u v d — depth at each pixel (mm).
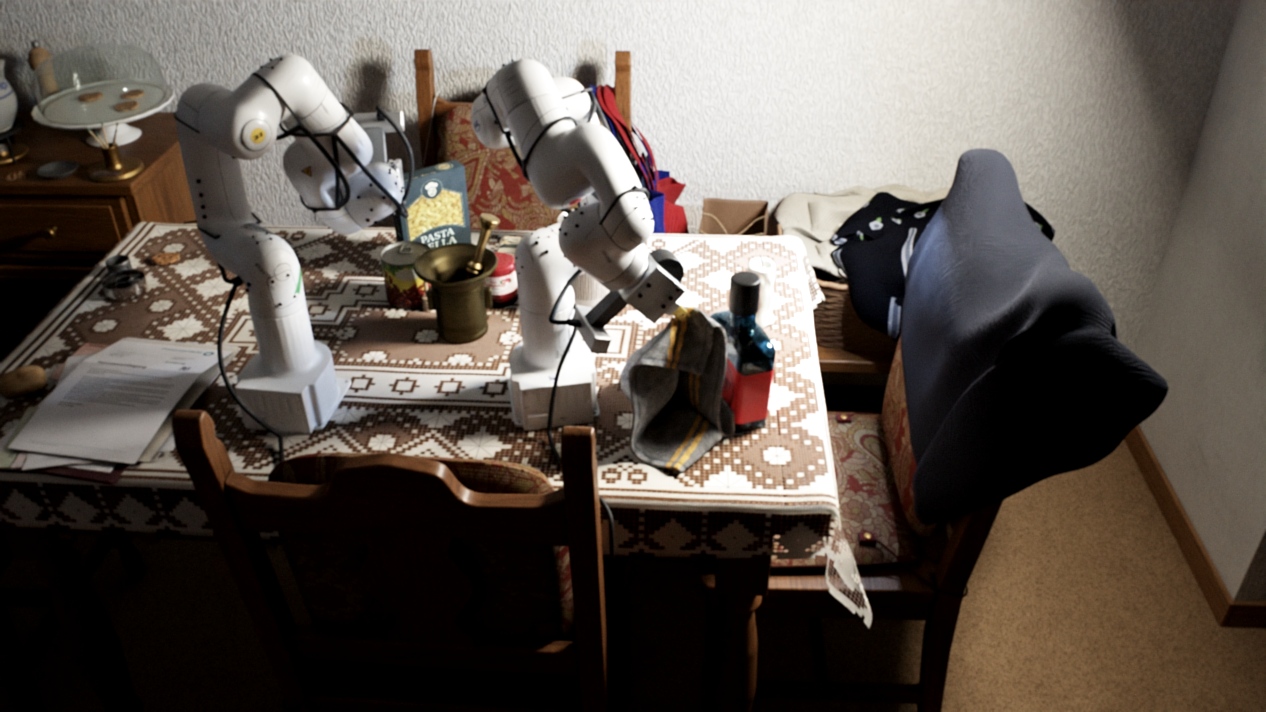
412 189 1843
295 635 1442
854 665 2118
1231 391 2201
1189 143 2384
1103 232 2524
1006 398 1422
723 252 2002
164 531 1589
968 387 1520
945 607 1712
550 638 1431
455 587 1337
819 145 2450
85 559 2133
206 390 1637
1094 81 2320
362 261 1986
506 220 2367
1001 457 1445
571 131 1307
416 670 1558
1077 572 2326
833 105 2394
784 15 2287
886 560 1718
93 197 2167
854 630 2195
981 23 2267
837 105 2393
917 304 1763
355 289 1897
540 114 1322
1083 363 1366
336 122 1425
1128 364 1370
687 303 1846
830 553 1444
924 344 1696
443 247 1748
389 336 1764
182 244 2050
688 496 1415
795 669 2112
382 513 1240
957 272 1618
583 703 1470
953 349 1550
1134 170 2430
